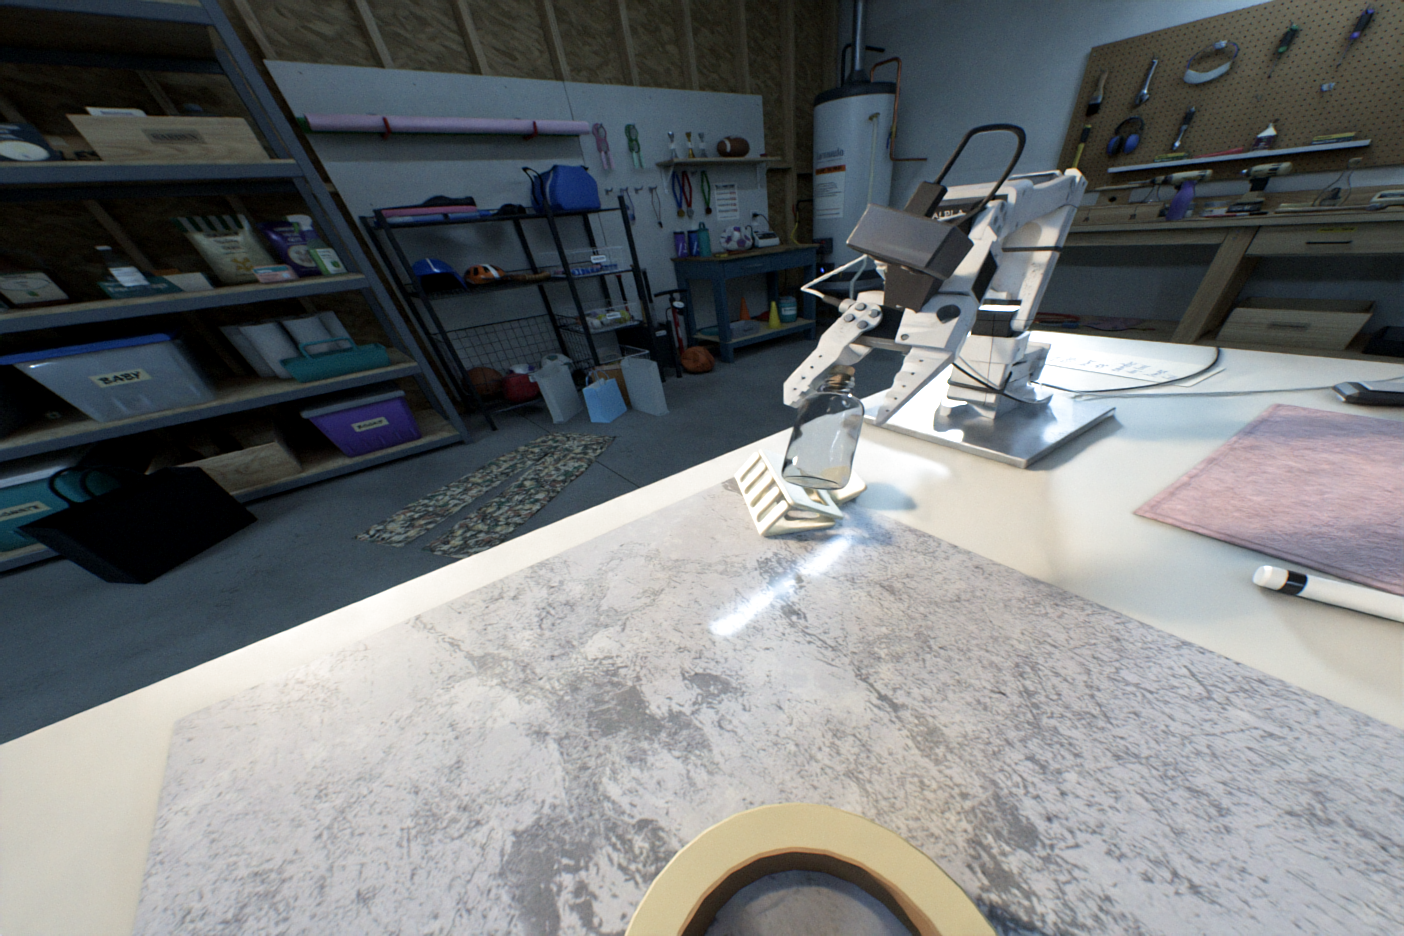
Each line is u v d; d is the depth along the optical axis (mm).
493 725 231
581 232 2810
